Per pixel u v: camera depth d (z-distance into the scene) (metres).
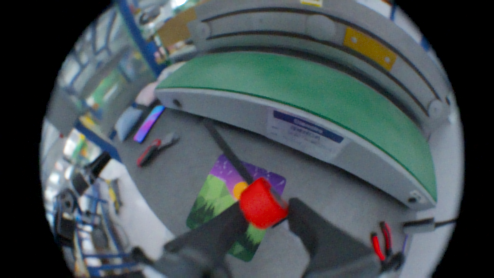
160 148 0.261
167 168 0.233
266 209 0.083
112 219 0.872
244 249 0.157
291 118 0.144
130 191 1.035
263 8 0.111
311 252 0.061
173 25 0.368
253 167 0.210
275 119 0.161
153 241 0.783
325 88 0.147
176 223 0.183
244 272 0.142
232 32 0.188
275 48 0.242
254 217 0.085
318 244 0.051
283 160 0.213
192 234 0.062
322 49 0.154
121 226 0.835
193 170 0.224
